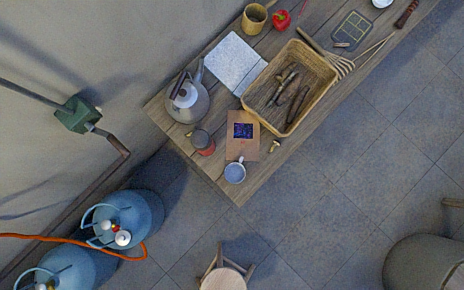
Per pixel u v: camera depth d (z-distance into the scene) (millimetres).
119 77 1064
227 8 1305
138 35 966
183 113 1238
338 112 2191
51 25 689
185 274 2046
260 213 2099
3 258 1479
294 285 2044
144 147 1862
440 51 2255
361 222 2099
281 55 1284
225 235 2079
